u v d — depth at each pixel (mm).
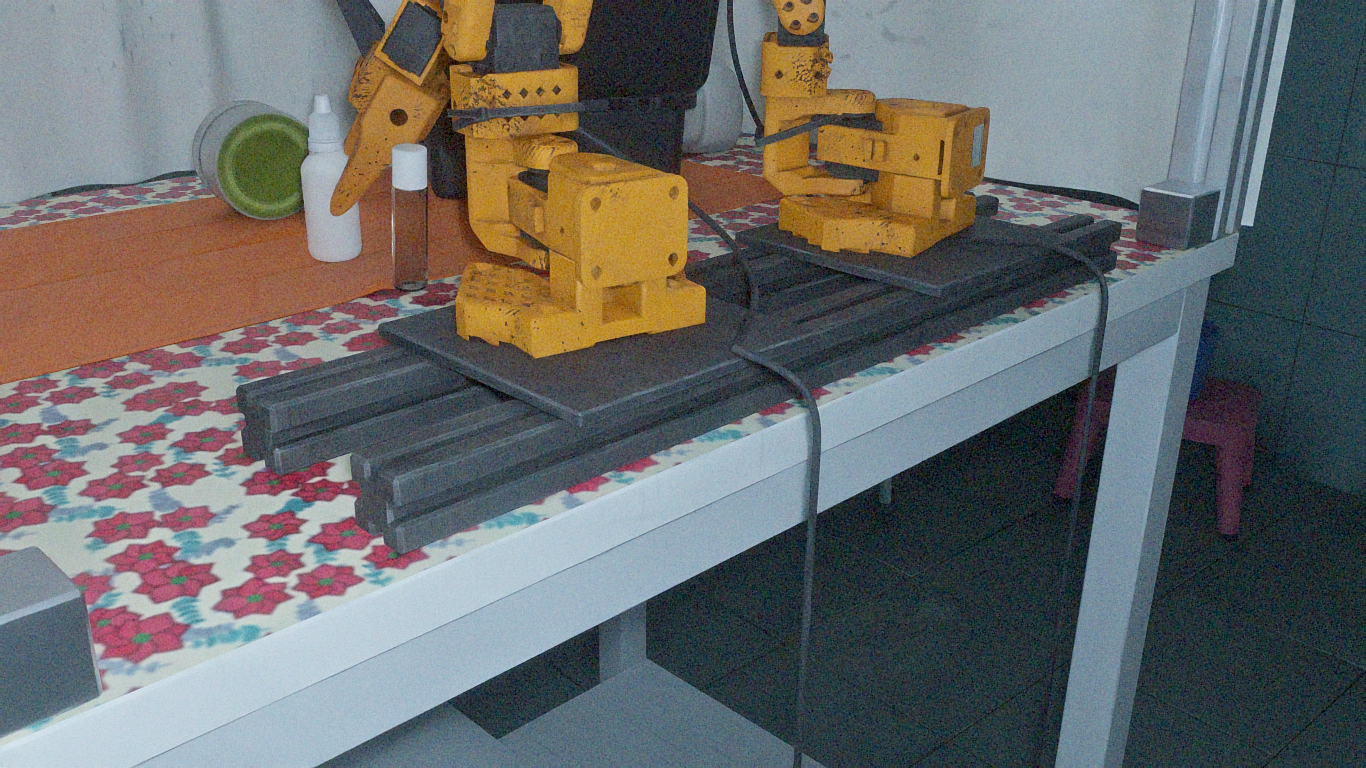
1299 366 2409
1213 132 816
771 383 555
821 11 648
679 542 536
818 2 646
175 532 448
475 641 466
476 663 470
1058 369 744
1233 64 796
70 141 926
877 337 612
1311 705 1773
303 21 1012
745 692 1784
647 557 523
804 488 591
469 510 449
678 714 1366
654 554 526
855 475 619
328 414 496
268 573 423
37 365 595
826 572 2097
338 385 498
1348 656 1887
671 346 527
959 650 1889
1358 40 2195
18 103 882
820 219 666
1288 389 2439
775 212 890
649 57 857
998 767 1640
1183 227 805
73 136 927
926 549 2173
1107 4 917
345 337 639
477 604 448
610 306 546
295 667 399
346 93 1068
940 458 2517
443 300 696
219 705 383
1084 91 945
